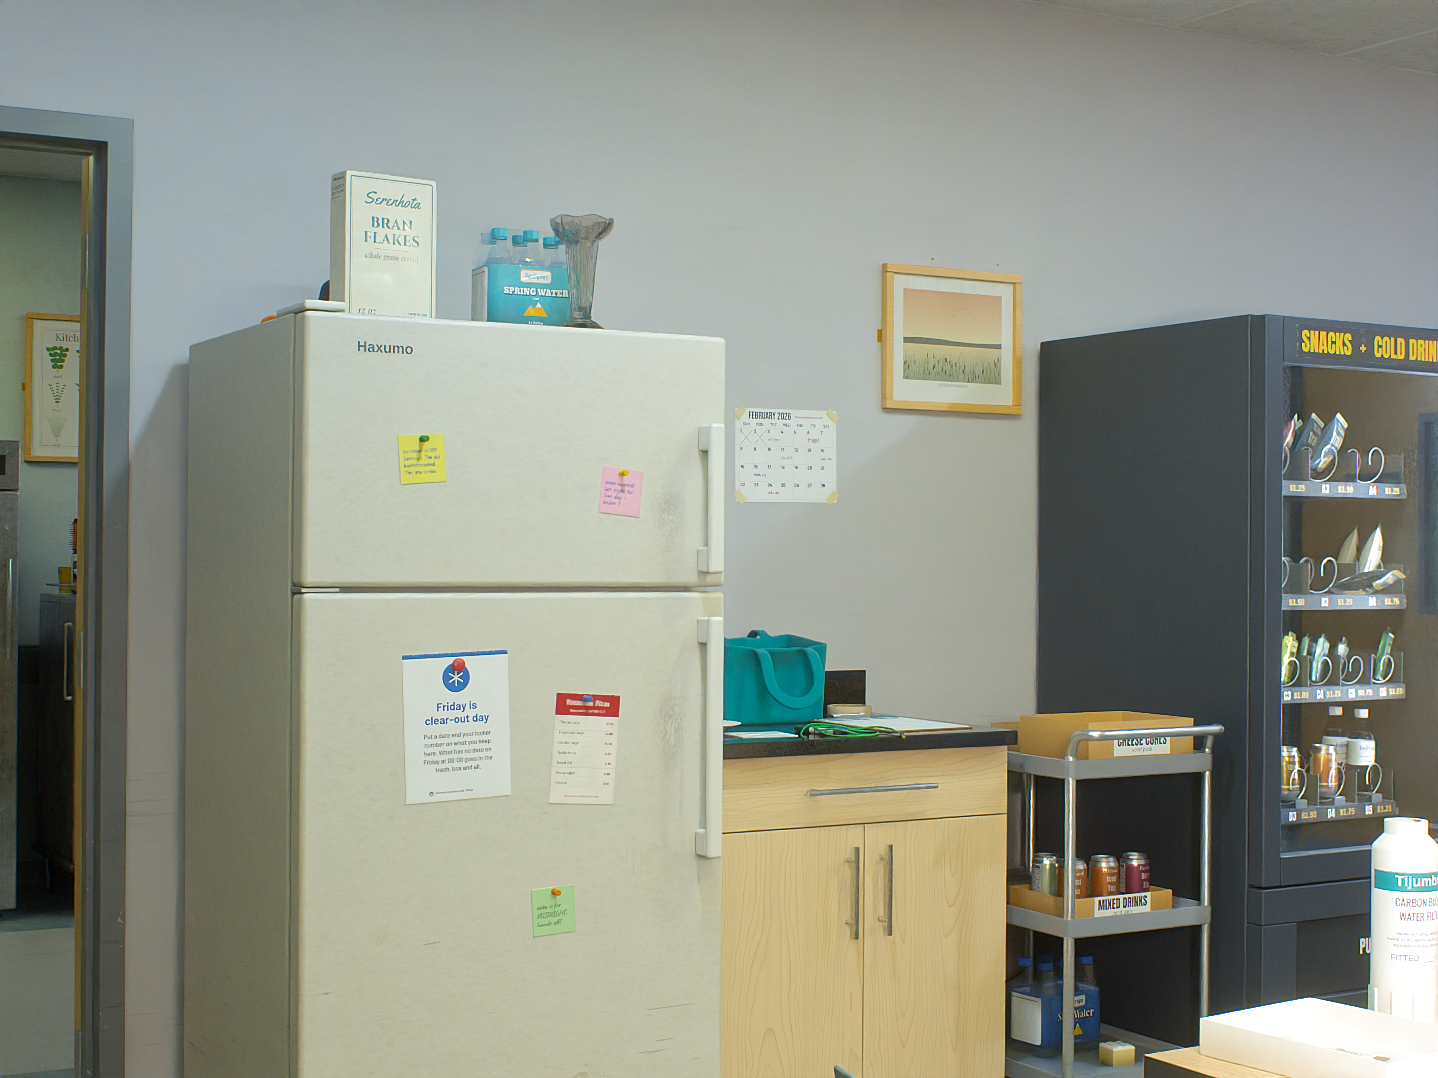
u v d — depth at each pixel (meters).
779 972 4.230
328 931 3.543
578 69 4.656
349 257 3.821
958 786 4.454
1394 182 5.941
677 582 3.883
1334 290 5.818
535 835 3.736
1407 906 2.315
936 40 5.144
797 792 4.253
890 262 5.071
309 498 3.531
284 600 3.607
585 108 4.664
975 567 5.194
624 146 4.713
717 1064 3.919
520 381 3.726
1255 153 5.672
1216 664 4.688
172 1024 4.193
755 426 4.878
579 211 4.656
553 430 3.758
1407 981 2.314
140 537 4.167
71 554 7.635
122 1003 4.130
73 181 7.934
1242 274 5.645
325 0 4.364
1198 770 4.592
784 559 4.917
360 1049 3.570
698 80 4.809
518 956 3.718
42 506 7.872
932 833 4.420
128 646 4.154
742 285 4.864
